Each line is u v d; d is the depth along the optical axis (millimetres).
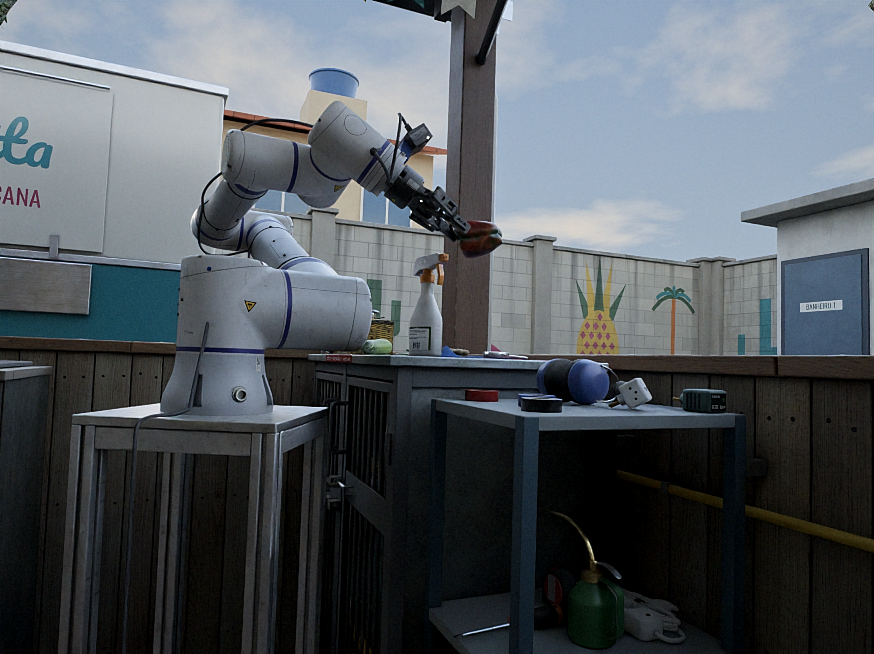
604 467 1253
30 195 3433
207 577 1836
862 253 5318
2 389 1278
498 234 1197
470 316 2209
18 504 1429
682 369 1142
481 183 2249
